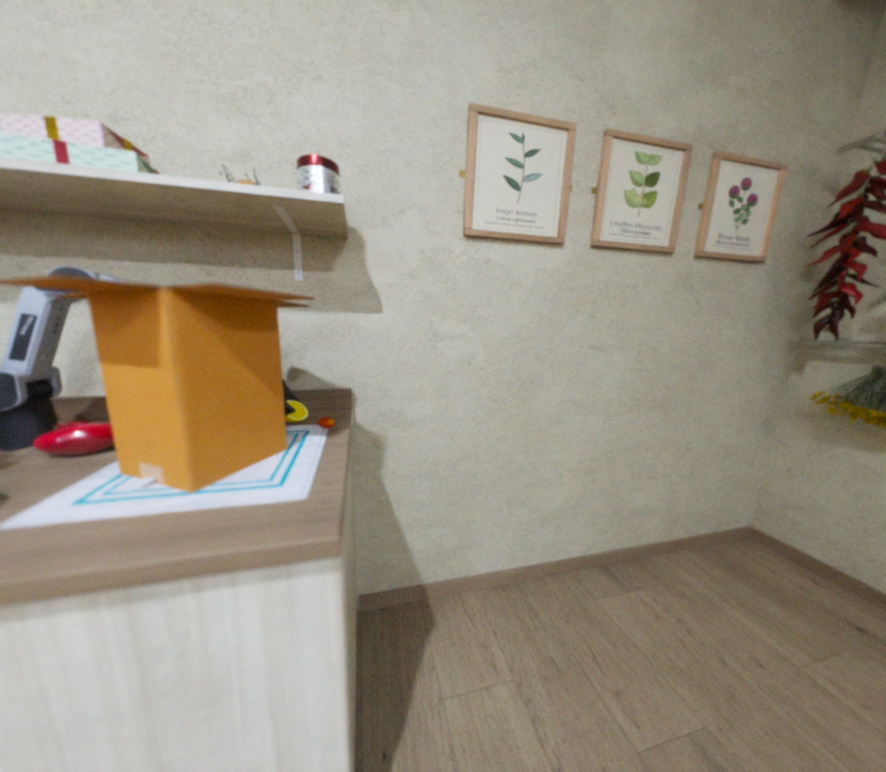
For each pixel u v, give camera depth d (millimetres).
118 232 657
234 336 425
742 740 676
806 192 1061
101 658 310
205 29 626
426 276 823
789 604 1020
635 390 1060
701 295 1045
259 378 470
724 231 1005
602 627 930
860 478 1054
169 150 650
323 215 612
